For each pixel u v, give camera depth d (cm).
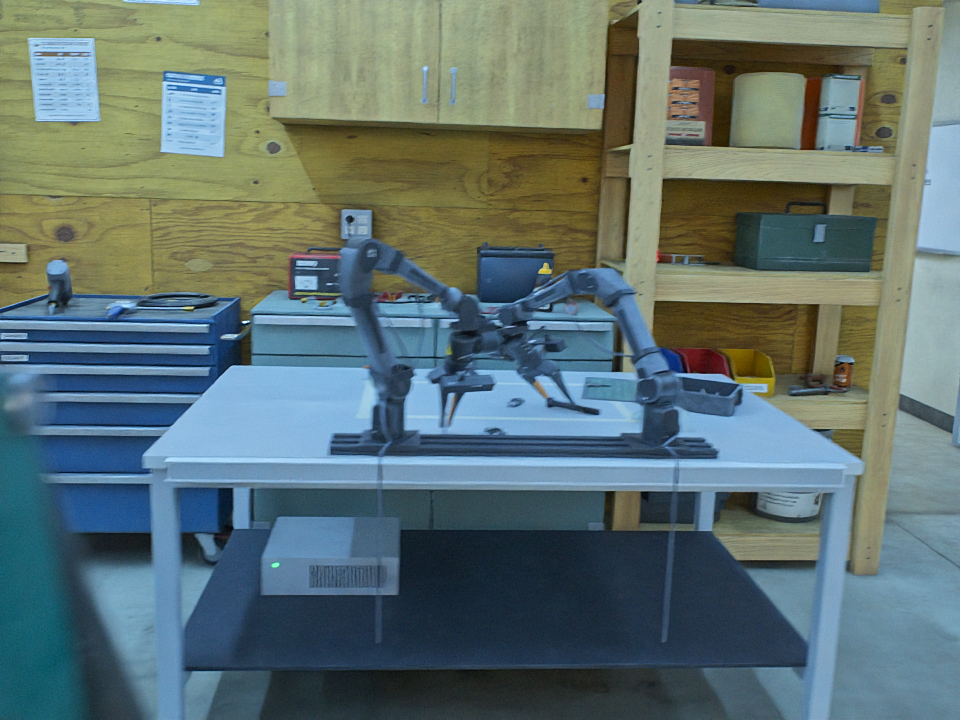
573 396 256.5
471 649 217.3
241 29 325.3
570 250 348.9
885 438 316.7
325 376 271.9
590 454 198.5
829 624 209.8
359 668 208.6
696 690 247.1
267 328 290.4
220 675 246.8
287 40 297.8
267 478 190.4
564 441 203.3
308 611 233.7
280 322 287.8
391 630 225.2
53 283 300.0
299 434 209.5
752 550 325.0
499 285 324.6
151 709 230.1
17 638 40.4
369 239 185.0
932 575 327.6
